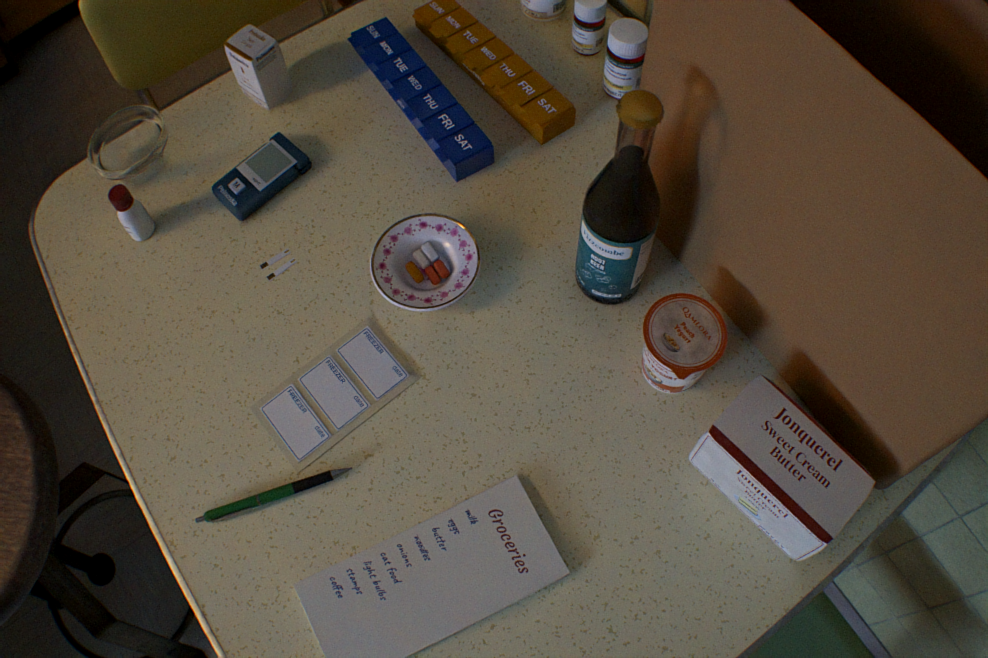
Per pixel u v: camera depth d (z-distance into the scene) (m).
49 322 1.563
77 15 2.005
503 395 0.666
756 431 0.571
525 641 0.579
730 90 0.510
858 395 0.570
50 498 0.772
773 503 0.557
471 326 0.694
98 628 0.991
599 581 0.597
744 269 0.621
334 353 0.685
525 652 0.575
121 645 1.052
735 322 0.683
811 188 0.490
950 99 0.492
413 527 0.614
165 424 0.661
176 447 0.652
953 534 0.848
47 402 1.482
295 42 0.856
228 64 1.867
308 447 0.648
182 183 0.774
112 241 0.747
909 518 0.923
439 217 0.718
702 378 0.668
